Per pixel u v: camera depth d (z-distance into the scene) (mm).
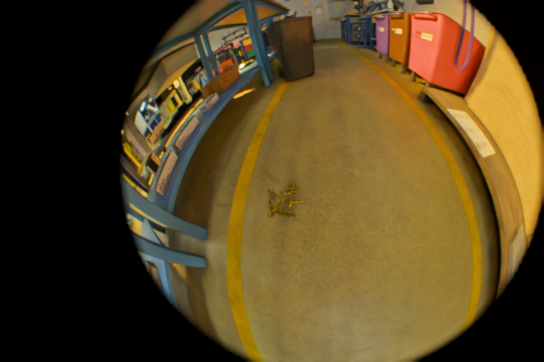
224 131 583
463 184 323
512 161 194
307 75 851
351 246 277
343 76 827
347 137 469
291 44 589
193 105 624
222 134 569
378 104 588
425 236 262
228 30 2098
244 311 144
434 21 247
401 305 163
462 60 356
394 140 451
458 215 270
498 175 222
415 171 375
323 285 223
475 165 358
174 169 222
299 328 139
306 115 561
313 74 884
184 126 280
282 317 158
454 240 231
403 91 686
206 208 333
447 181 341
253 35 485
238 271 226
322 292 212
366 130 485
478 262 149
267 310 165
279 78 945
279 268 247
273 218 323
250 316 138
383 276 224
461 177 340
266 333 106
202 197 358
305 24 503
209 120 350
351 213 324
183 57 300
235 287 191
